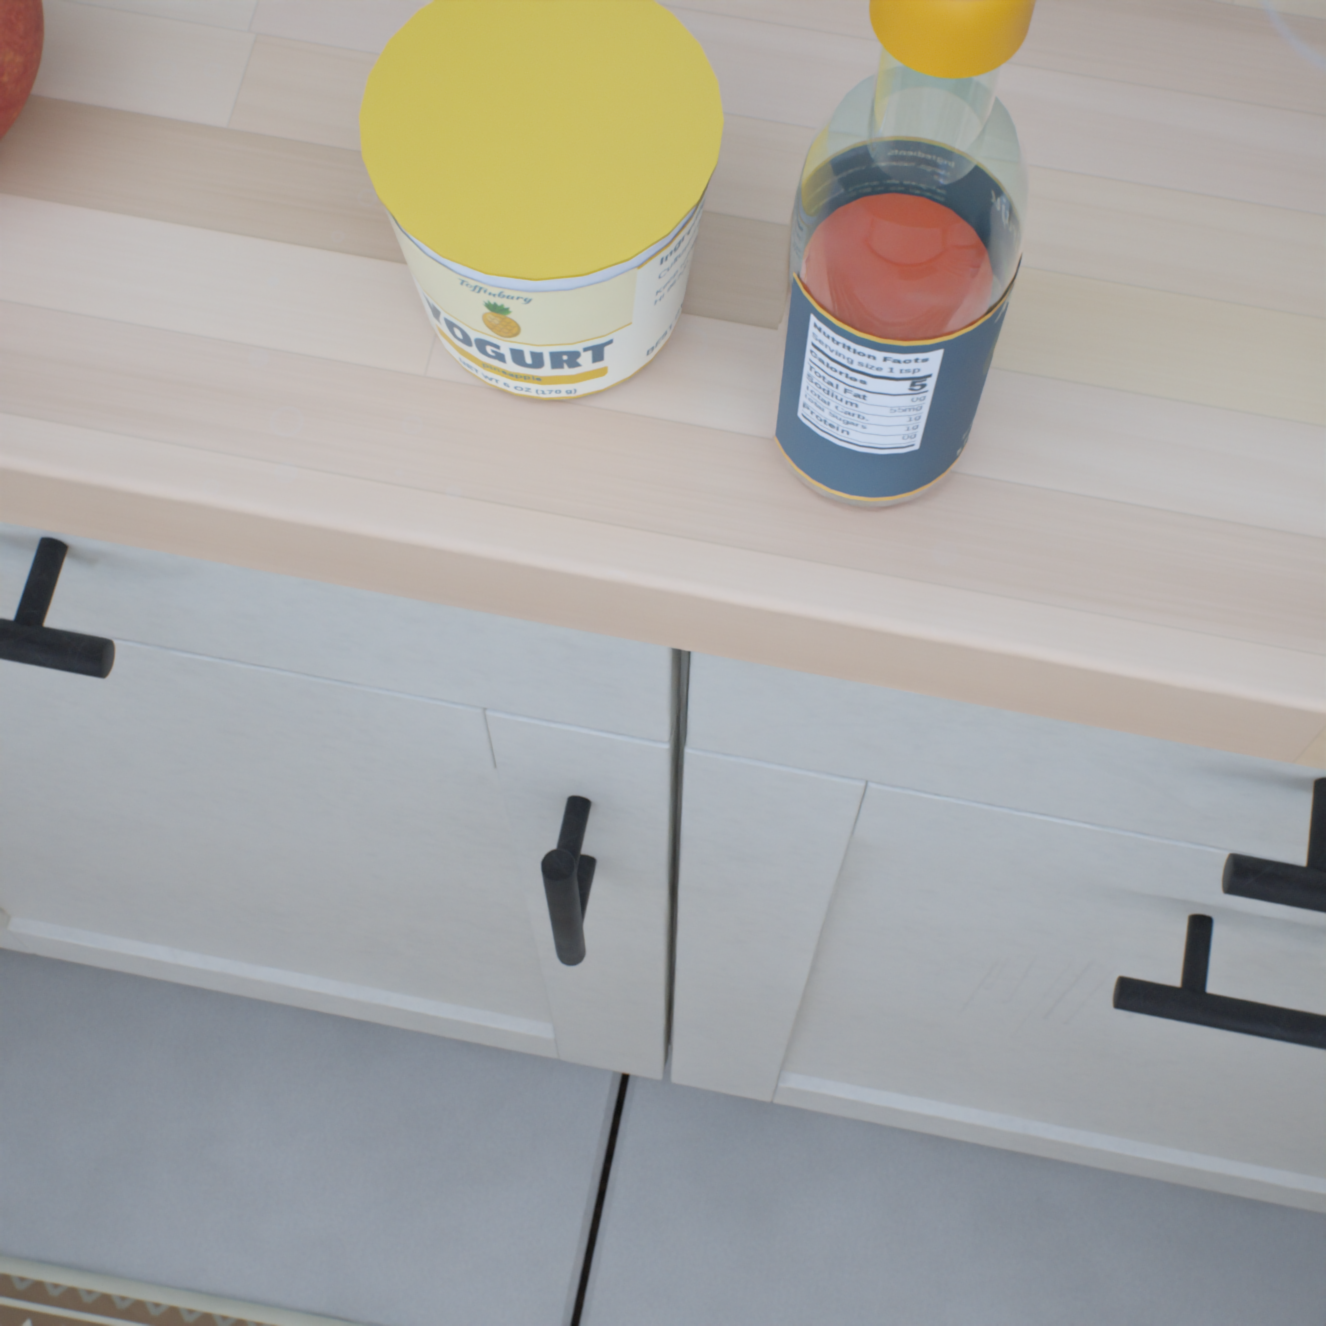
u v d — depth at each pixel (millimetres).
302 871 993
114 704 805
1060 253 530
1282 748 515
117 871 1071
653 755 708
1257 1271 1334
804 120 543
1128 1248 1339
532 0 469
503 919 1002
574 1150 1359
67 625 704
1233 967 835
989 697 522
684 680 698
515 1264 1334
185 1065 1377
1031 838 711
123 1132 1362
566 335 474
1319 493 507
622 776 736
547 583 510
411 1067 1377
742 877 824
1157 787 642
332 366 518
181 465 509
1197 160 540
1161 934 812
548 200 451
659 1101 1370
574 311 463
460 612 622
